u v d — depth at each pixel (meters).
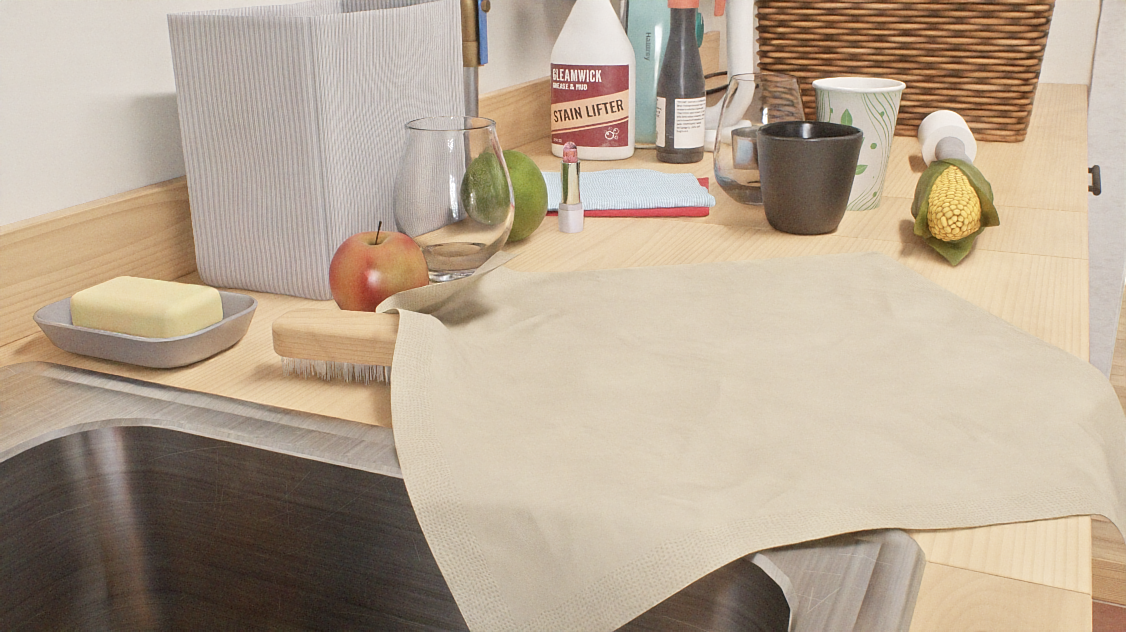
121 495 0.580
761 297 0.748
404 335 0.587
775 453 0.526
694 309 0.727
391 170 0.806
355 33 0.740
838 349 0.654
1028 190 1.054
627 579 0.454
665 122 1.181
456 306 0.740
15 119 0.688
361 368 0.635
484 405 0.579
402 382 0.566
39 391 0.606
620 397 0.592
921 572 0.427
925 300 0.741
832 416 0.565
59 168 0.724
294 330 0.608
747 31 1.235
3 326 0.678
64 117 0.722
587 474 0.498
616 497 0.479
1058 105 1.559
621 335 0.683
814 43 1.335
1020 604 0.408
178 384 0.619
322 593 0.551
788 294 0.754
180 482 0.573
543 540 0.475
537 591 0.472
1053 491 0.485
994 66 1.265
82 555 0.577
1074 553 0.441
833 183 0.882
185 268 0.817
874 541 0.447
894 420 0.560
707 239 0.899
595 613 0.459
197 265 0.791
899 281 0.782
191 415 0.573
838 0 1.305
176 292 0.664
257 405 0.580
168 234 0.796
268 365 0.645
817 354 0.646
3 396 0.600
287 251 0.756
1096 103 1.755
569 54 1.186
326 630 0.557
